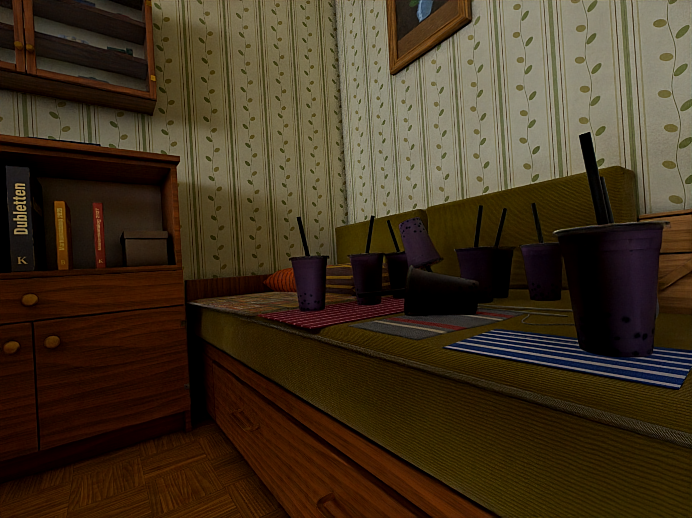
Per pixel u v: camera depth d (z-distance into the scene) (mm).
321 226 1861
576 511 258
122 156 1094
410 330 503
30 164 1063
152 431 1156
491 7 1211
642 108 891
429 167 1469
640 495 226
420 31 1456
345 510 531
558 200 908
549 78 1068
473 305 595
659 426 220
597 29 961
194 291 1422
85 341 1016
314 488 610
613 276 317
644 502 225
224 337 1006
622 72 921
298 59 1819
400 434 412
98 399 1028
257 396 828
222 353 1086
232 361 1003
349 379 494
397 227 1400
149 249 1162
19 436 926
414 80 1515
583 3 986
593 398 258
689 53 816
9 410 917
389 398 425
